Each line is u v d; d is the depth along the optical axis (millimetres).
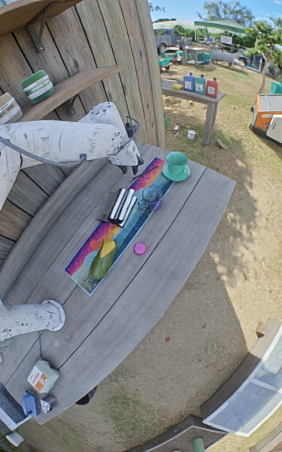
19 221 572
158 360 1028
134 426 681
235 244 1297
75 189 672
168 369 970
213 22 2557
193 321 1121
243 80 2855
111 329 456
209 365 905
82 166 633
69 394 351
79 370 400
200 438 384
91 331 463
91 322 475
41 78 237
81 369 402
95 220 627
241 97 2315
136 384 947
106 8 198
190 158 1764
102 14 220
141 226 580
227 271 1224
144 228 576
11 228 549
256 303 1041
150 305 469
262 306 1012
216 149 1771
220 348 961
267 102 1423
